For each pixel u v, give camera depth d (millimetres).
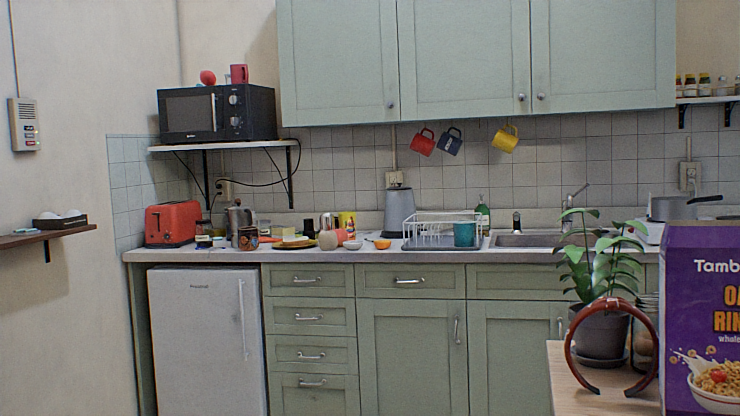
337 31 2693
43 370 2264
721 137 2675
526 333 2367
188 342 2670
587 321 1129
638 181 2770
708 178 2704
